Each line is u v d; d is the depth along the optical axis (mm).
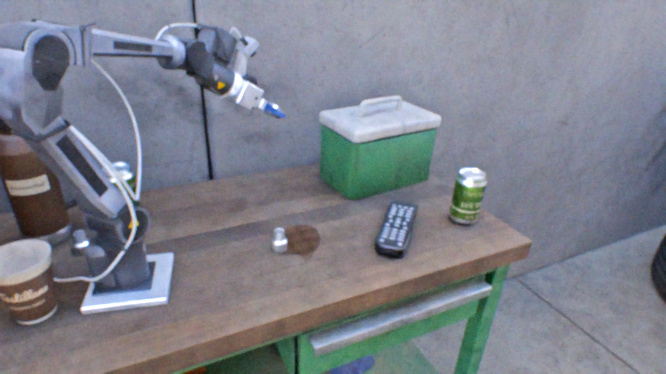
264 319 707
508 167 1690
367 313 861
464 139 1515
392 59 1242
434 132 1113
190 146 1100
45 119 530
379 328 840
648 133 2024
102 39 584
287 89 1145
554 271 2148
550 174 1832
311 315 739
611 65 1681
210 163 1171
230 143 1144
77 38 532
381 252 865
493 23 1341
